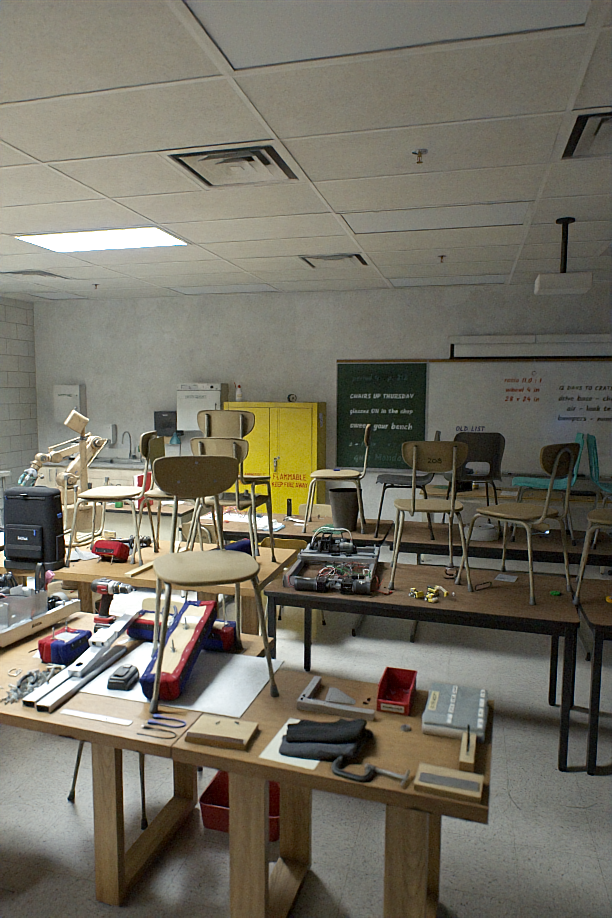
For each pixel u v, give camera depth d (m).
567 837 2.571
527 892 2.287
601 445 6.699
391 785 1.710
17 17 1.935
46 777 2.953
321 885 2.316
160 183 3.499
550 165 3.174
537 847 2.514
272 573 3.688
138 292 7.440
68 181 3.469
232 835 1.921
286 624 4.906
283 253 5.282
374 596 3.267
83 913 2.185
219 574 2.185
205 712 2.091
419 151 2.992
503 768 3.042
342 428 7.393
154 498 3.850
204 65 2.222
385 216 4.136
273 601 3.377
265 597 5.543
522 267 5.825
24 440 8.227
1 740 3.262
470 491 6.699
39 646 2.451
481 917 2.177
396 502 3.570
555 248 5.045
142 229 4.501
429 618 3.141
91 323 8.111
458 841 2.546
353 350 7.288
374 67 2.228
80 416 4.621
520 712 3.575
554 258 5.407
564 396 6.747
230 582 2.161
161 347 7.895
